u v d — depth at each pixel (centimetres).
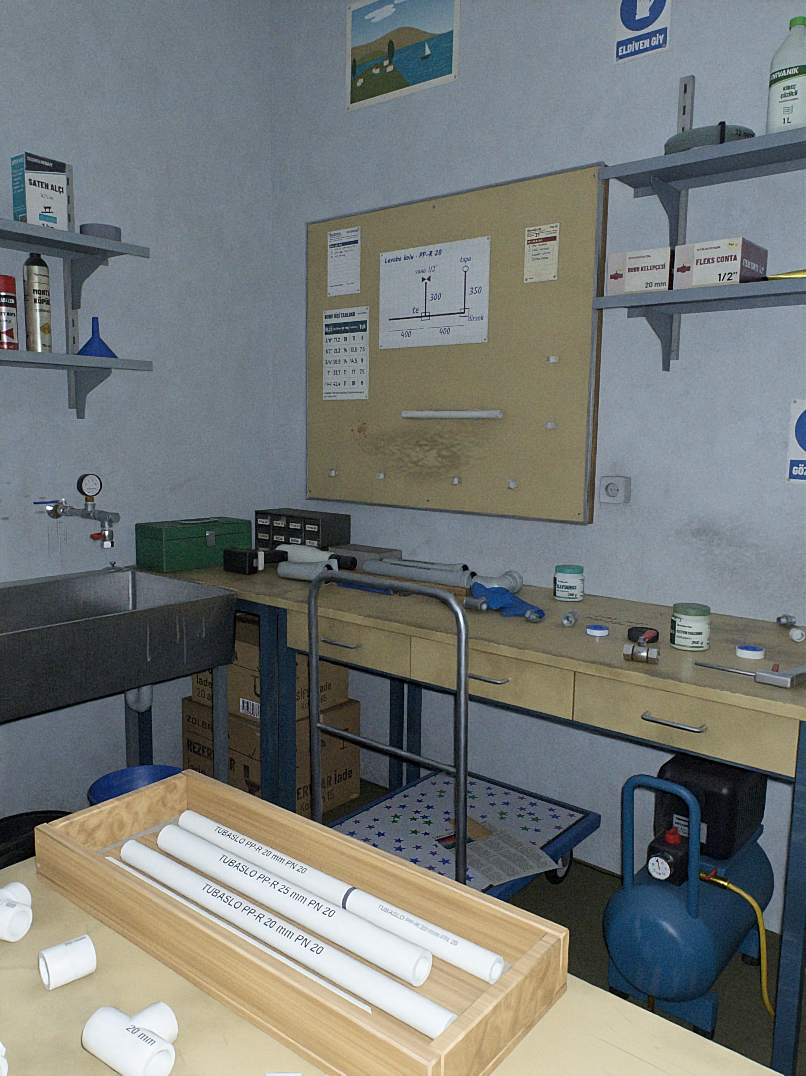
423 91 255.3
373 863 70.3
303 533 280.9
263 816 78.7
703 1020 173.3
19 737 248.7
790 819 206.5
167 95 265.5
